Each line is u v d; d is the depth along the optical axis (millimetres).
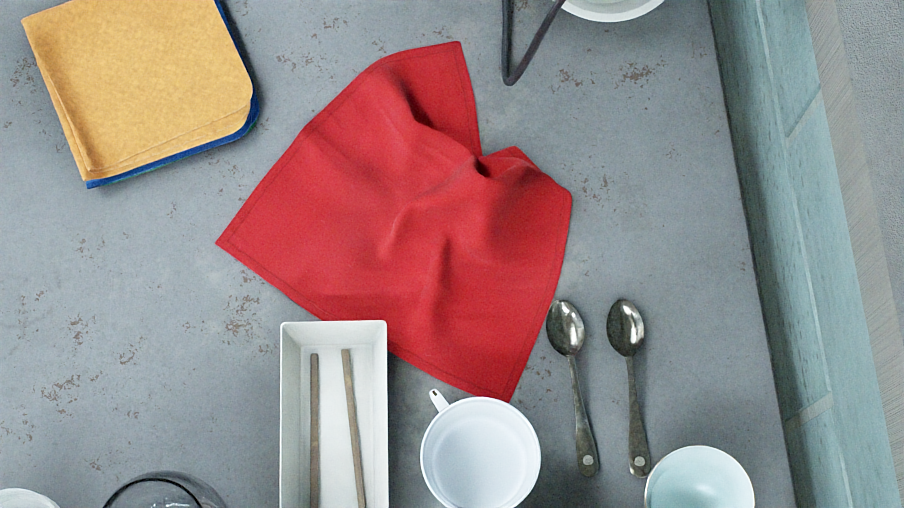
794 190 1217
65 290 1275
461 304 1274
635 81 1322
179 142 1289
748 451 1248
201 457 1243
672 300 1277
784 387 1332
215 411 1252
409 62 1324
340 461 1242
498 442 1242
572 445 1248
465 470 1237
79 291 1275
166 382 1258
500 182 1247
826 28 975
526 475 1224
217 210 1292
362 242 1282
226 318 1271
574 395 1246
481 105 1316
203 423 1250
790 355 1297
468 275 1279
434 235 1284
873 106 935
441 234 1282
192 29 1312
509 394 1256
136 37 1310
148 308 1272
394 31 1331
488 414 1231
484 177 1244
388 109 1297
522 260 1281
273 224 1288
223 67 1304
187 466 1242
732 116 1405
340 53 1326
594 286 1279
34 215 1290
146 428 1249
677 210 1295
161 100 1297
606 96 1319
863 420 1106
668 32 1333
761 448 1248
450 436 1243
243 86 1300
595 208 1295
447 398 1256
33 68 1321
